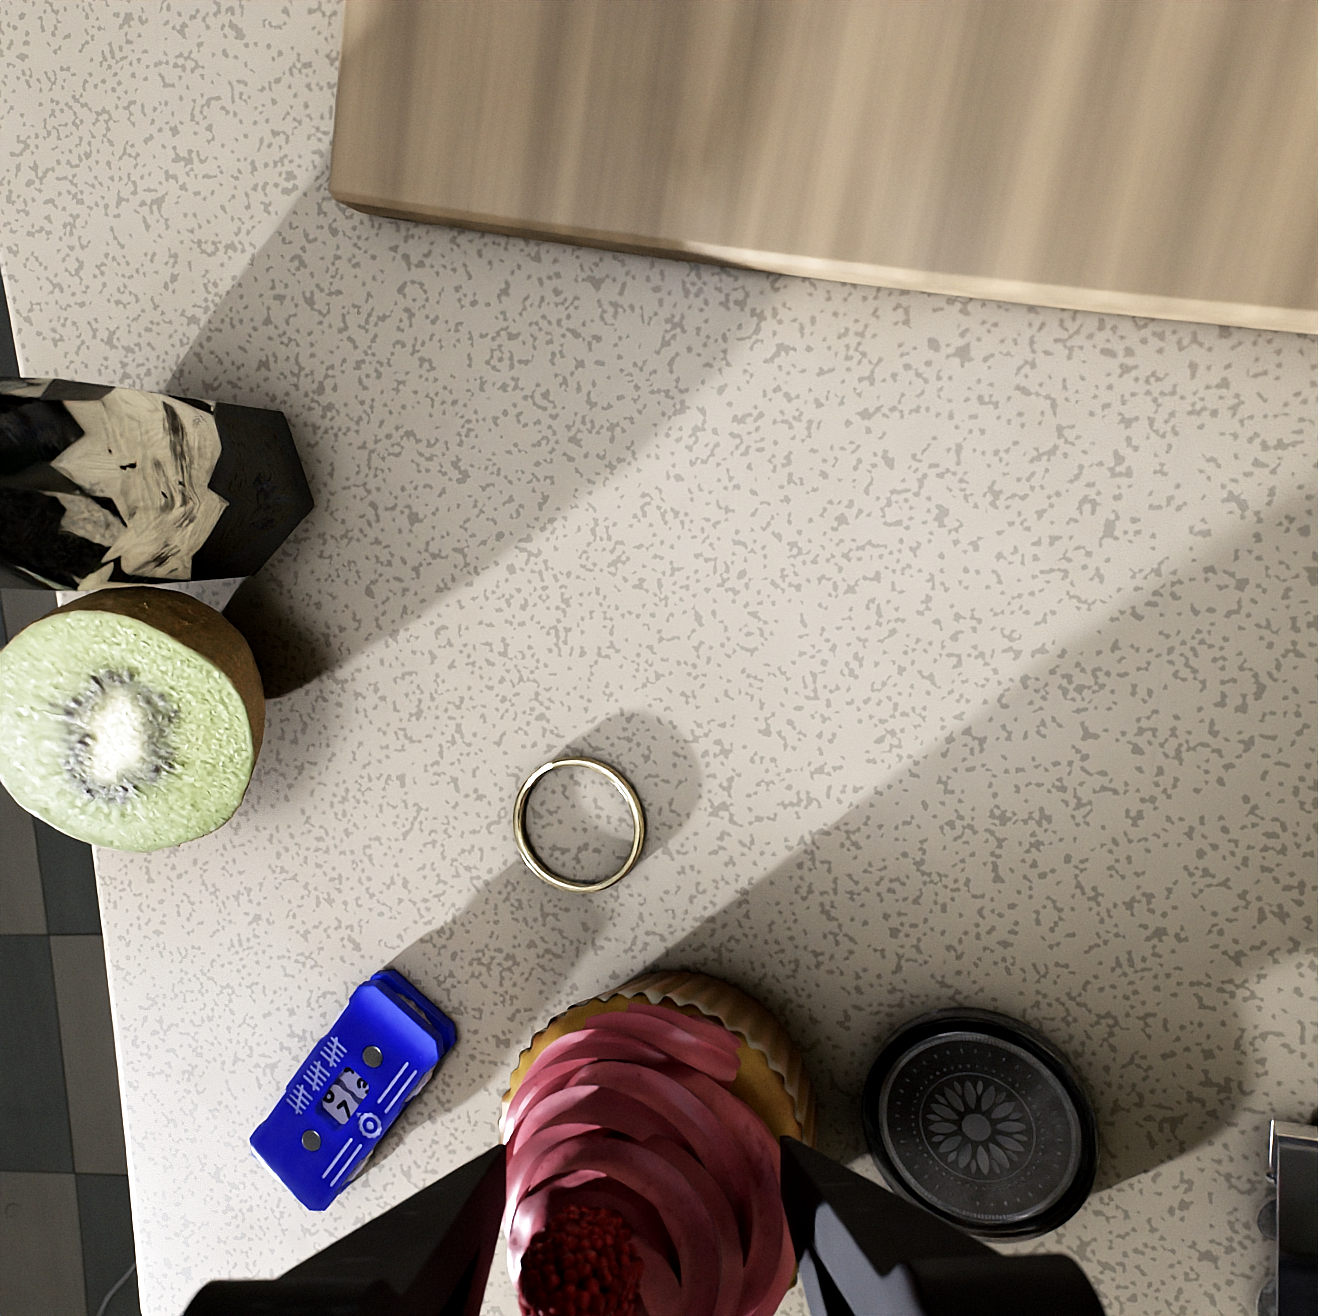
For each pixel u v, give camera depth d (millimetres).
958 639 220
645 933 246
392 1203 272
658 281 228
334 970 269
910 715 225
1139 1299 227
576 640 242
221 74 248
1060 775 218
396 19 222
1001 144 196
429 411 245
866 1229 159
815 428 223
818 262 207
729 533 230
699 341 227
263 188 249
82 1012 1459
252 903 273
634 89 211
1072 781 218
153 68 252
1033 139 194
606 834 246
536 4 215
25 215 266
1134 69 189
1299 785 208
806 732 231
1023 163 195
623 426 234
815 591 227
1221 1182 220
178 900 279
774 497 227
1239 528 205
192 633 228
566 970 253
